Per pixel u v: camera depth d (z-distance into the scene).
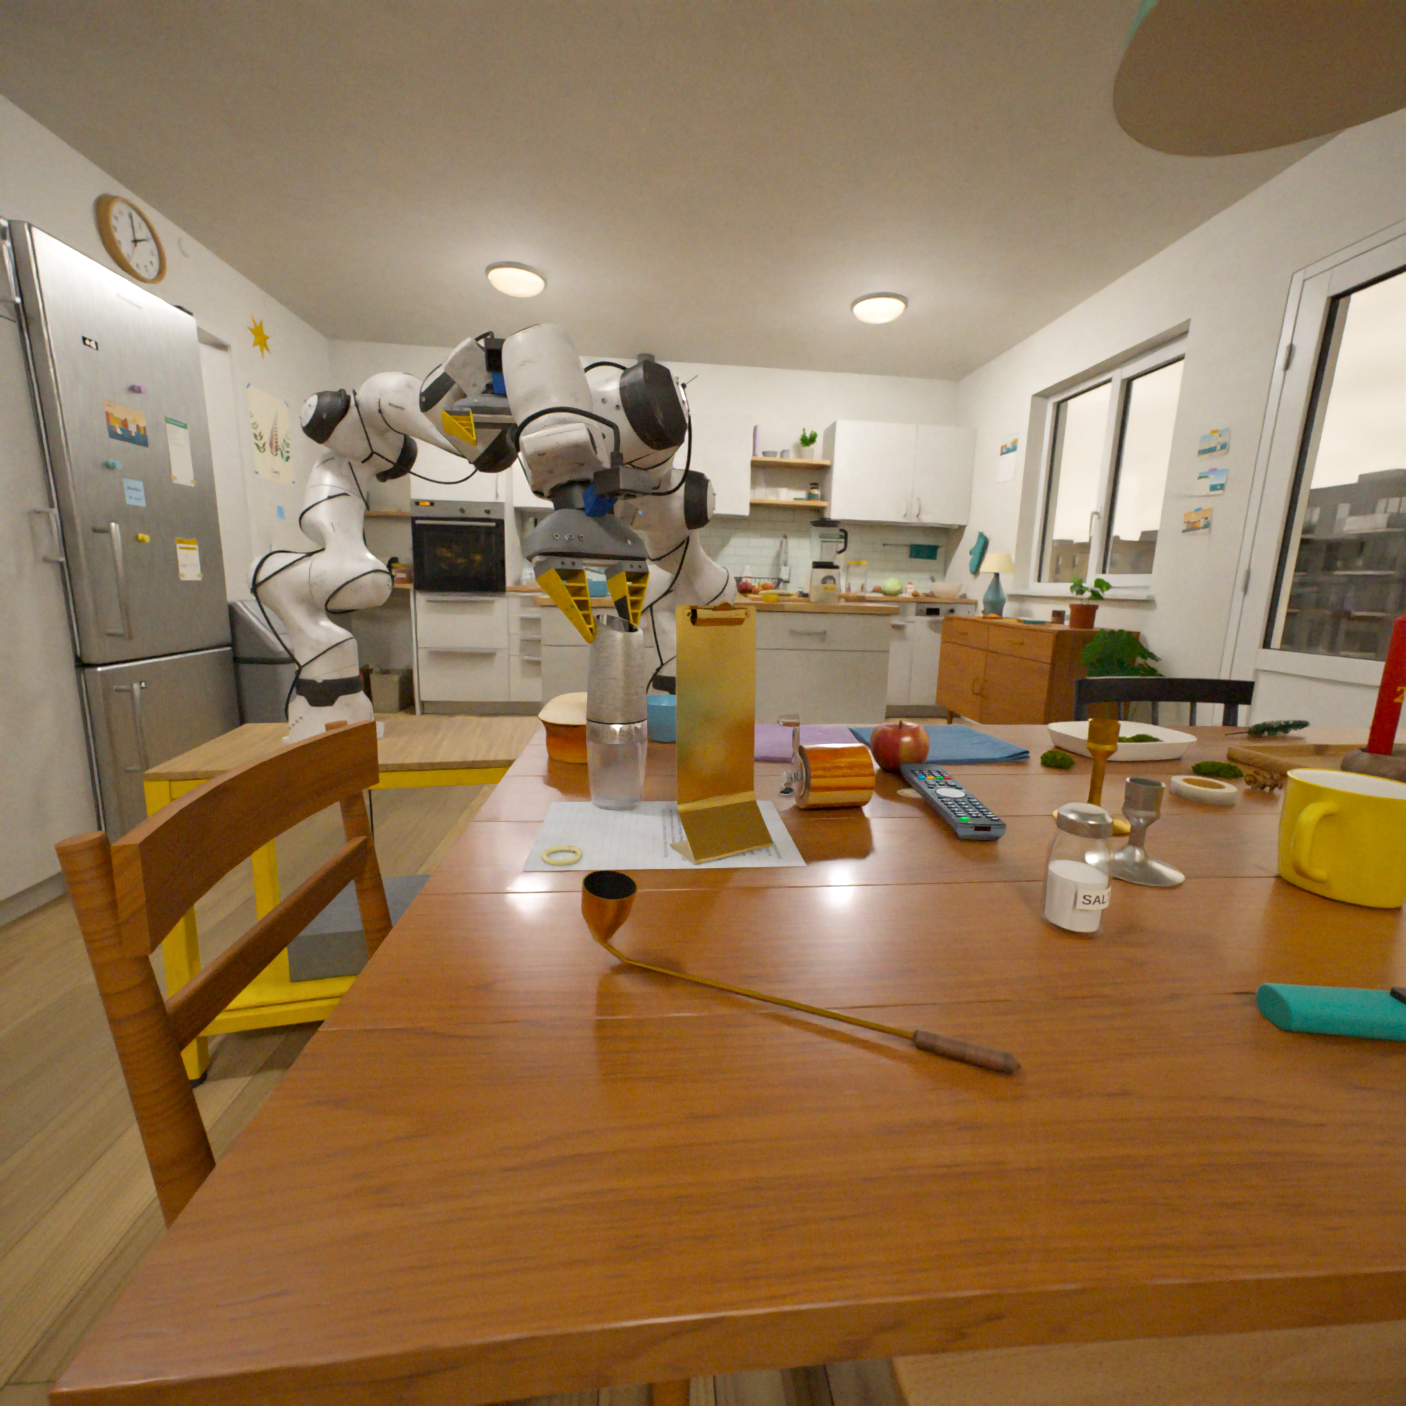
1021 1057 0.337
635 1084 0.312
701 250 3.127
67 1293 0.899
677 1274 0.228
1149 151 2.374
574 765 0.835
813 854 0.583
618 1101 0.301
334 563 1.261
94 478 1.879
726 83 2.091
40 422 1.791
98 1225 0.987
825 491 4.873
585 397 0.683
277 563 1.245
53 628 1.817
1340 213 2.283
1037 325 3.897
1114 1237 0.247
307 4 1.887
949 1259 0.236
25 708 1.743
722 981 0.394
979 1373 0.448
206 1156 0.489
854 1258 0.235
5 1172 1.070
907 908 0.490
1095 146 2.348
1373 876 0.508
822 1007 0.373
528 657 4.411
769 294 3.584
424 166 2.565
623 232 2.987
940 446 4.709
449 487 4.202
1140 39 0.670
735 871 0.545
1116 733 0.655
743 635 0.589
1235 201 2.667
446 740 1.387
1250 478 2.568
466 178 2.628
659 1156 0.273
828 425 4.943
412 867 2.155
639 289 3.570
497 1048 0.333
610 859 0.559
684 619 0.554
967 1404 0.432
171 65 2.142
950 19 1.851
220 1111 1.181
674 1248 0.237
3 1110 1.187
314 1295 0.221
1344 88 0.726
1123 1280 0.233
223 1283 0.225
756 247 3.084
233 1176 0.262
